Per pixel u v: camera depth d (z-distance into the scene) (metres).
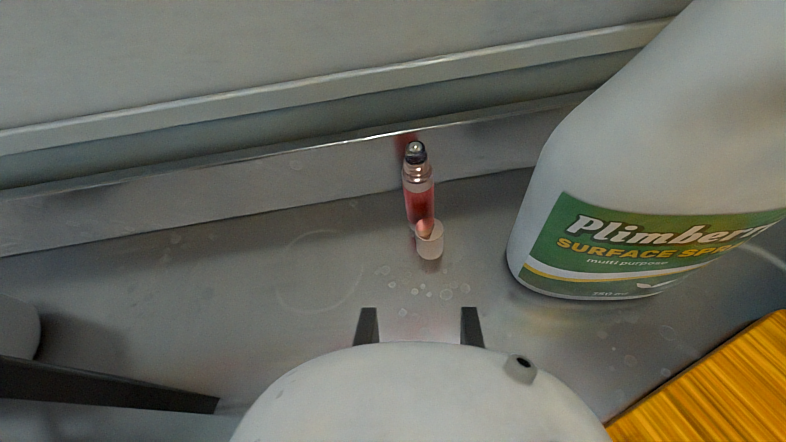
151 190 0.231
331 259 0.240
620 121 0.111
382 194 0.269
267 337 0.213
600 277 0.173
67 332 0.228
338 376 0.055
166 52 0.180
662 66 0.100
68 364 0.215
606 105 0.116
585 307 0.205
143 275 0.248
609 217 0.131
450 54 0.202
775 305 0.196
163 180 0.225
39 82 0.183
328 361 0.061
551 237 0.158
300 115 0.222
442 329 0.206
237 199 0.251
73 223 0.247
